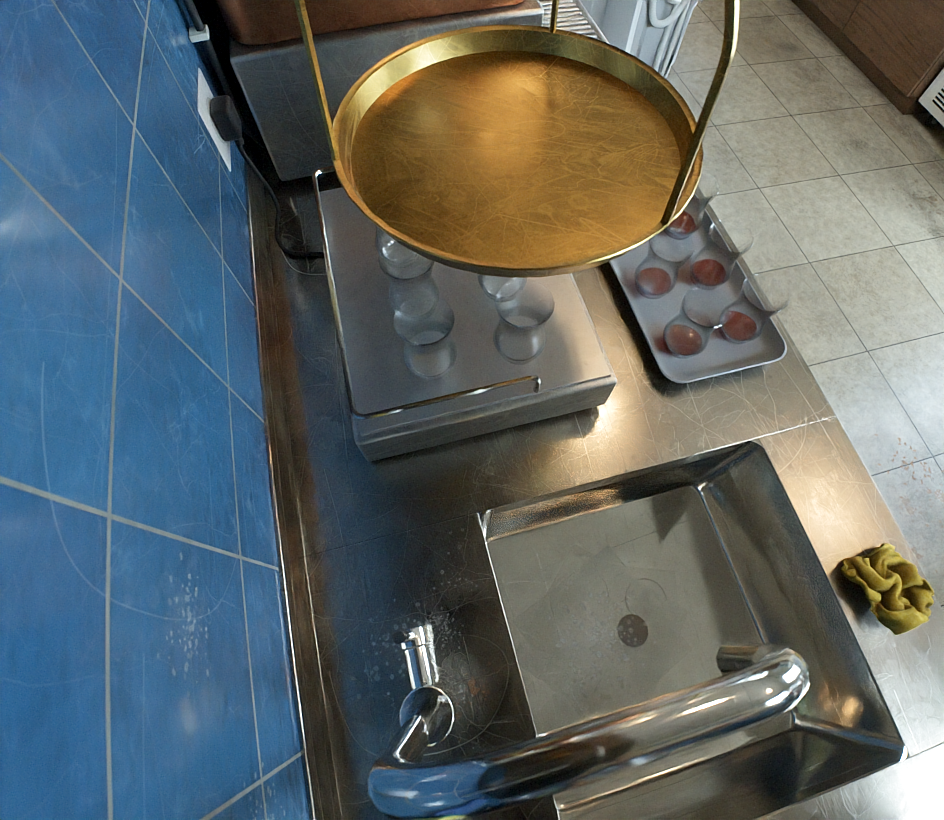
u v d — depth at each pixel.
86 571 0.211
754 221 1.897
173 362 0.339
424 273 0.570
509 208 0.348
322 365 0.610
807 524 0.532
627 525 0.715
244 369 0.482
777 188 1.973
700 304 0.643
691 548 0.702
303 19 0.261
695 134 0.263
